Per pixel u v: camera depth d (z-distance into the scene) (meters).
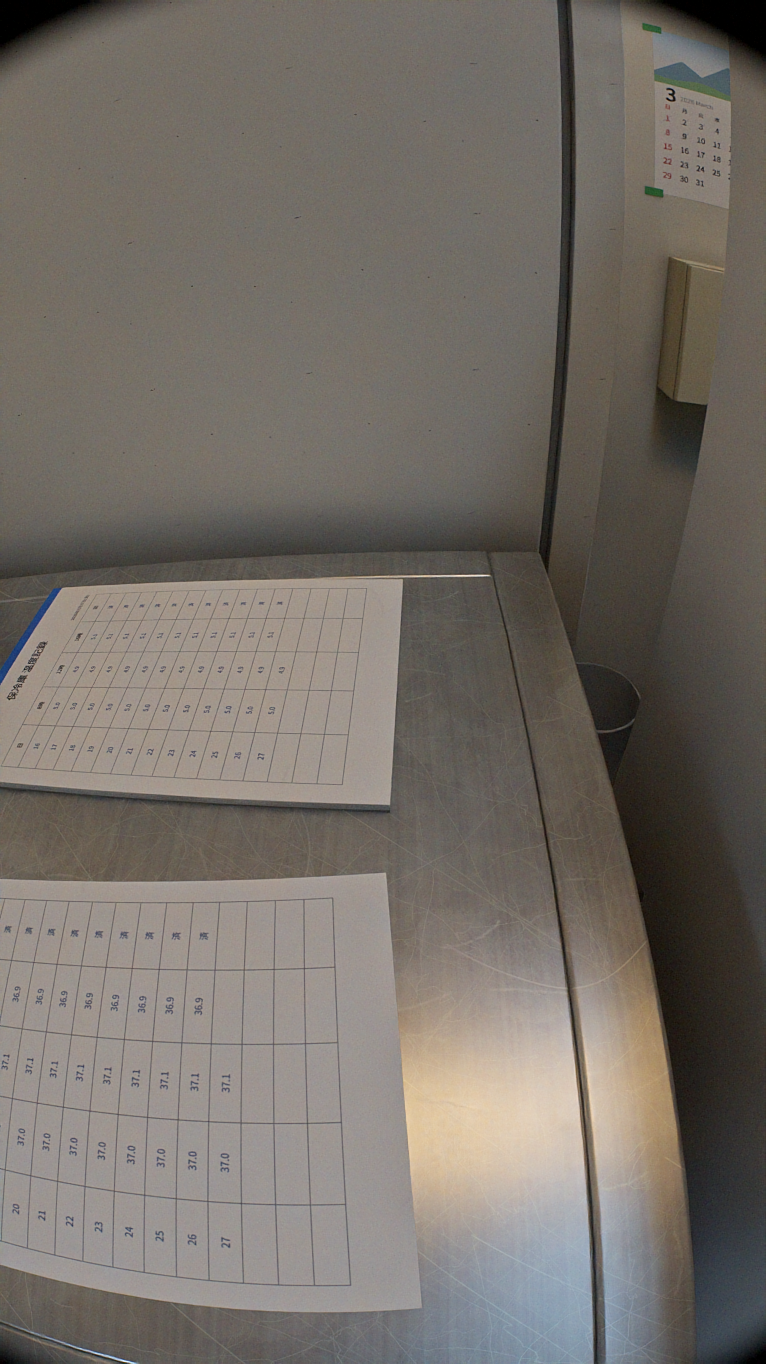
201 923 0.309
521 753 0.389
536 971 0.291
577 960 0.293
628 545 1.522
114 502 0.561
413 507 0.569
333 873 0.336
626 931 0.302
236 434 0.522
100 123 0.324
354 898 0.318
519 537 0.586
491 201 0.385
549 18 0.266
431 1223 0.208
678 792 0.512
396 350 0.473
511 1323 0.171
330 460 0.539
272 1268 0.189
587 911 0.312
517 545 0.592
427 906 0.320
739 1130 0.335
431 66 0.307
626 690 1.661
